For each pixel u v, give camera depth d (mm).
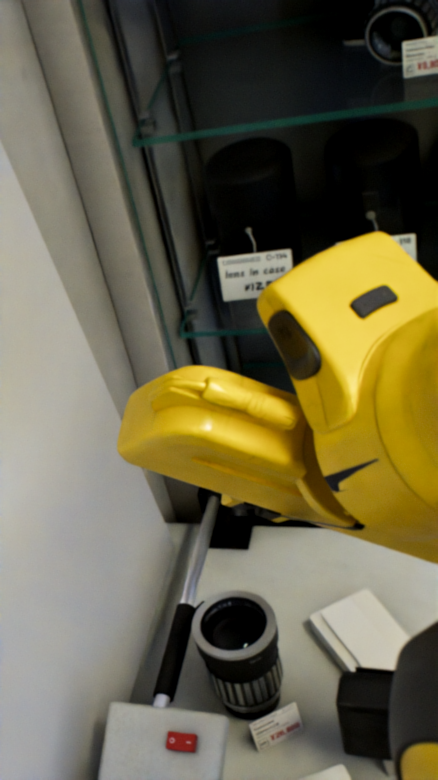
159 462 467
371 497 373
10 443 802
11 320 808
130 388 1131
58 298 887
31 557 830
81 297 985
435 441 330
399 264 391
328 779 861
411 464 343
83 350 932
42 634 844
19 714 805
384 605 989
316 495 433
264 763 915
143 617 1052
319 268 387
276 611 1029
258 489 467
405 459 344
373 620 956
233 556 1099
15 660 801
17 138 841
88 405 939
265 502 483
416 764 285
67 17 835
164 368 1114
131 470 1031
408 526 376
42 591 846
